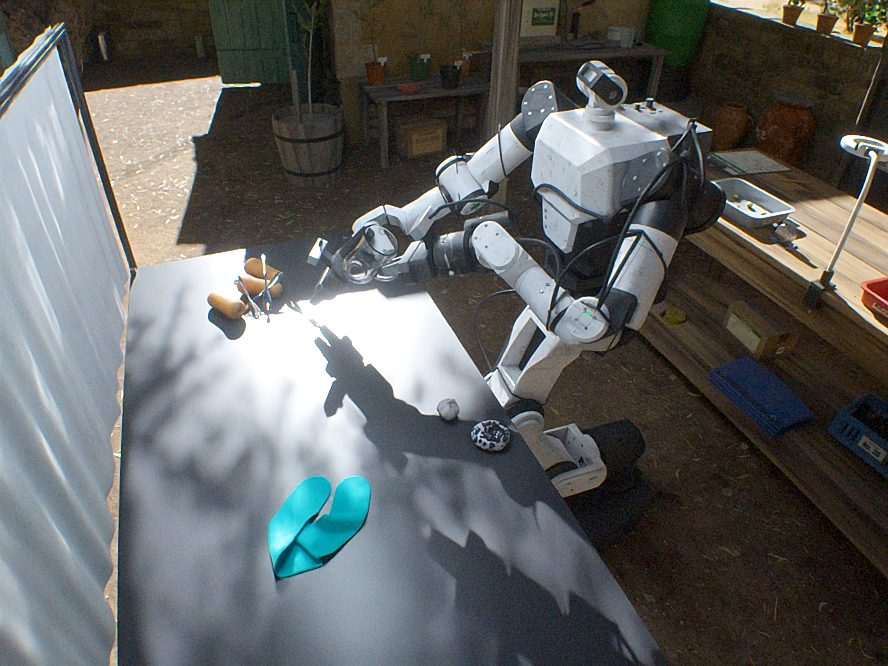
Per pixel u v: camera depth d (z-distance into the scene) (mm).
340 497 1148
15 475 715
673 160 905
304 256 1879
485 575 1026
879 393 2480
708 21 4849
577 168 1086
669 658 1596
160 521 1094
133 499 1131
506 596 995
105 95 5892
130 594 974
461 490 1172
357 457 1234
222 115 5295
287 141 3808
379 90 4136
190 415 1317
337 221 3642
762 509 2001
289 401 1361
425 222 1162
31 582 694
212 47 7665
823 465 1849
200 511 1116
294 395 1377
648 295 977
